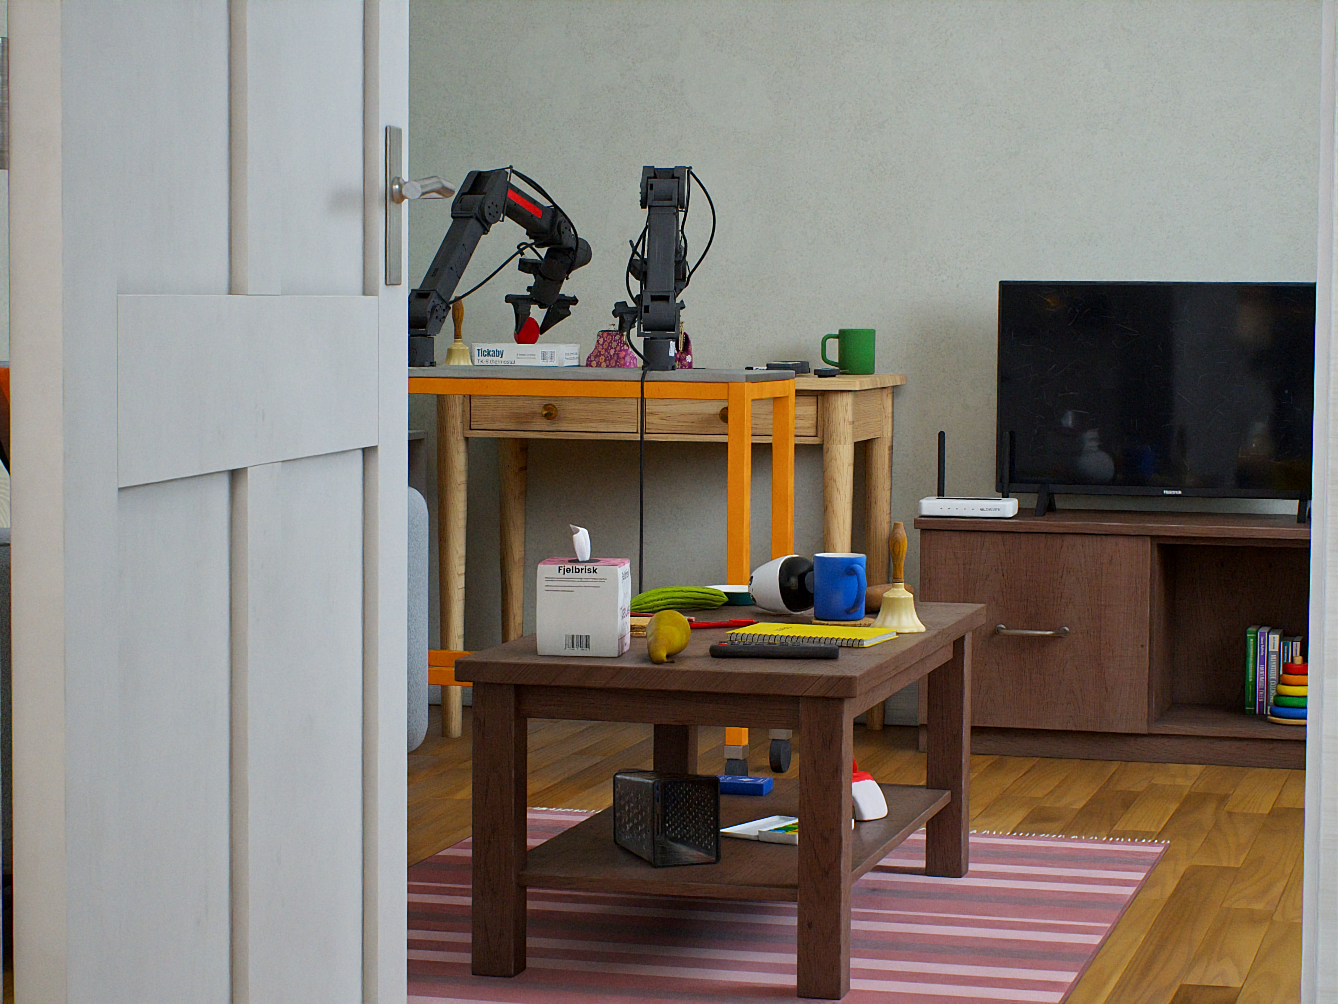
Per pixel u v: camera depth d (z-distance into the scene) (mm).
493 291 6943
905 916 4641
